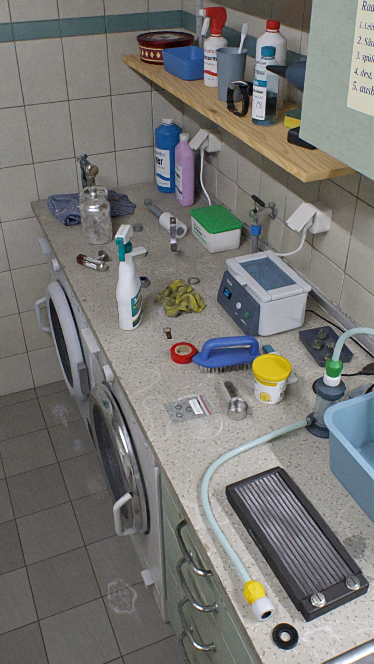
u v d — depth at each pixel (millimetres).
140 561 1964
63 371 2352
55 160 2173
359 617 936
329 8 857
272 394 1307
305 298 1499
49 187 2218
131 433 1560
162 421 1288
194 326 1568
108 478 1899
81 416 2552
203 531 1065
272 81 1368
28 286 2409
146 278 1724
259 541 1021
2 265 2314
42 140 2113
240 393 1359
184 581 1219
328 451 1217
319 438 1246
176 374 1413
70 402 2622
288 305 1487
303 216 1514
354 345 1501
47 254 2308
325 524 1041
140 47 1894
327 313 1608
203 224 1860
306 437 1248
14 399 2638
